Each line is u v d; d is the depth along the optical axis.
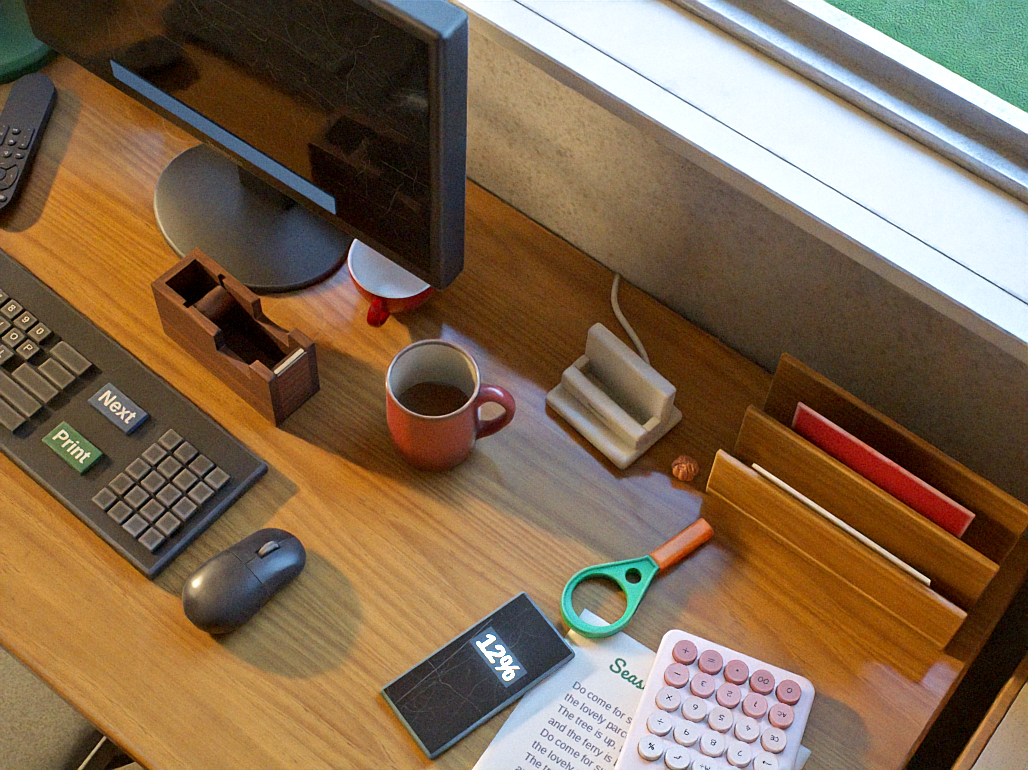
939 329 1.253
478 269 1.466
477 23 1.307
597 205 1.442
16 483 1.325
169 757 1.206
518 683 1.241
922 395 1.326
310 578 1.291
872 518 1.285
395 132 1.186
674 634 1.260
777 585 1.307
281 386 1.323
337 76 1.180
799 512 1.271
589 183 1.426
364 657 1.257
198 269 1.376
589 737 1.230
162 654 1.250
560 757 1.220
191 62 1.303
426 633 1.270
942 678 1.270
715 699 1.230
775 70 1.280
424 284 1.442
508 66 1.381
